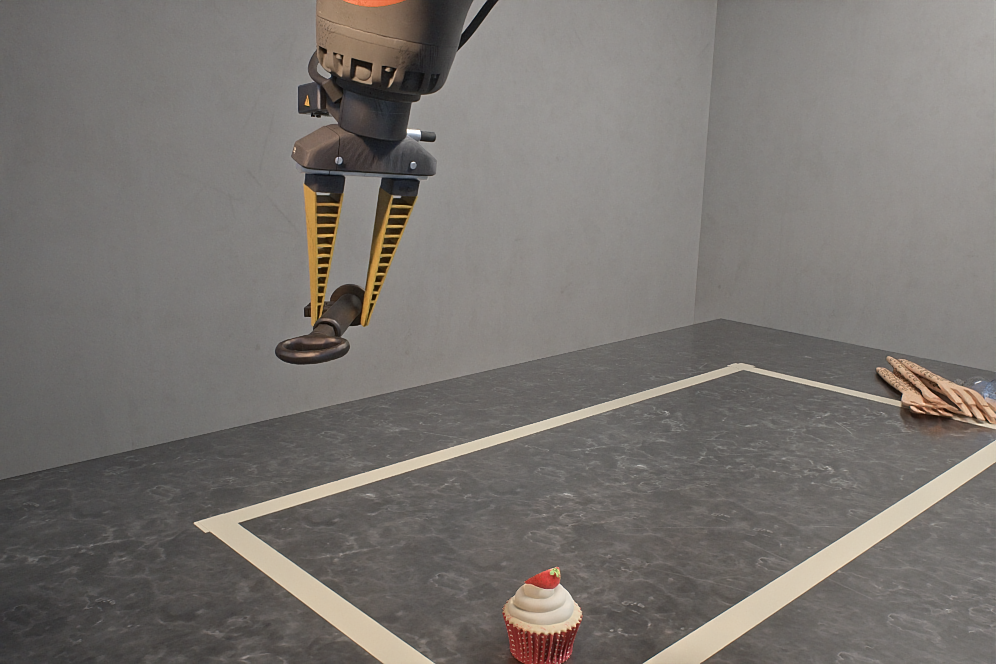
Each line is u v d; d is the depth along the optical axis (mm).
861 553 945
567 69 1880
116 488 1070
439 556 917
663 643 768
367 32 573
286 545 933
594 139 1973
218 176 1423
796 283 2095
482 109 1750
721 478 1146
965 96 1749
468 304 1822
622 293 2136
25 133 1231
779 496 1092
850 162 1952
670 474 1155
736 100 2157
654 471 1164
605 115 1982
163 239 1384
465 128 1731
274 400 1567
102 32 1271
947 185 1797
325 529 973
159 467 1139
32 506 1014
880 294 1938
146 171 1348
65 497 1041
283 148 1488
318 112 687
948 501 1089
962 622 813
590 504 1055
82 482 1086
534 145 1859
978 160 1745
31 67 1220
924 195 1836
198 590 839
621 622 800
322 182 634
